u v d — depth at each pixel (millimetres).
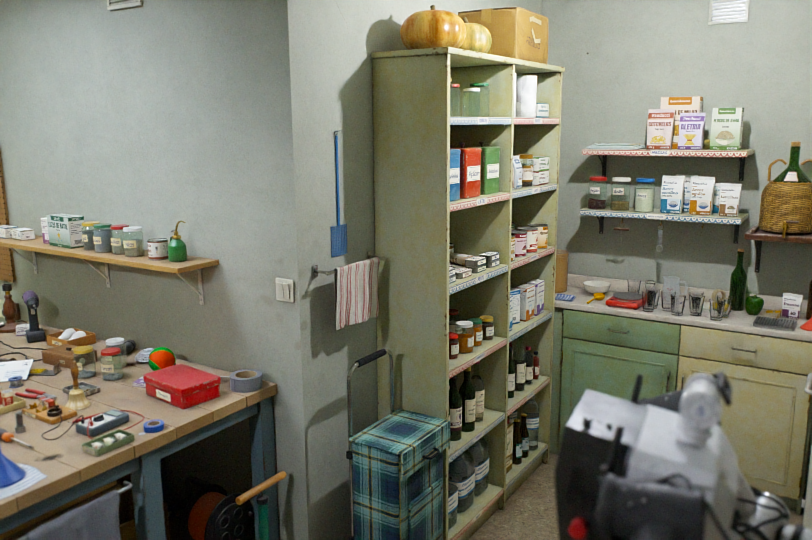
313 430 2640
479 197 2892
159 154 2766
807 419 3227
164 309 2914
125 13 2733
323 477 2722
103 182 2990
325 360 2658
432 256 2708
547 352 3743
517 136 3626
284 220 2470
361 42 2646
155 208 2835
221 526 2609
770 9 3394
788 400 3256
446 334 2736
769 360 3271
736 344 3337
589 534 1290
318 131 2492
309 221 2501
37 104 3152
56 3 2955
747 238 3342
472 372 3358
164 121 2718
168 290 2879
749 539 1398
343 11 2540
